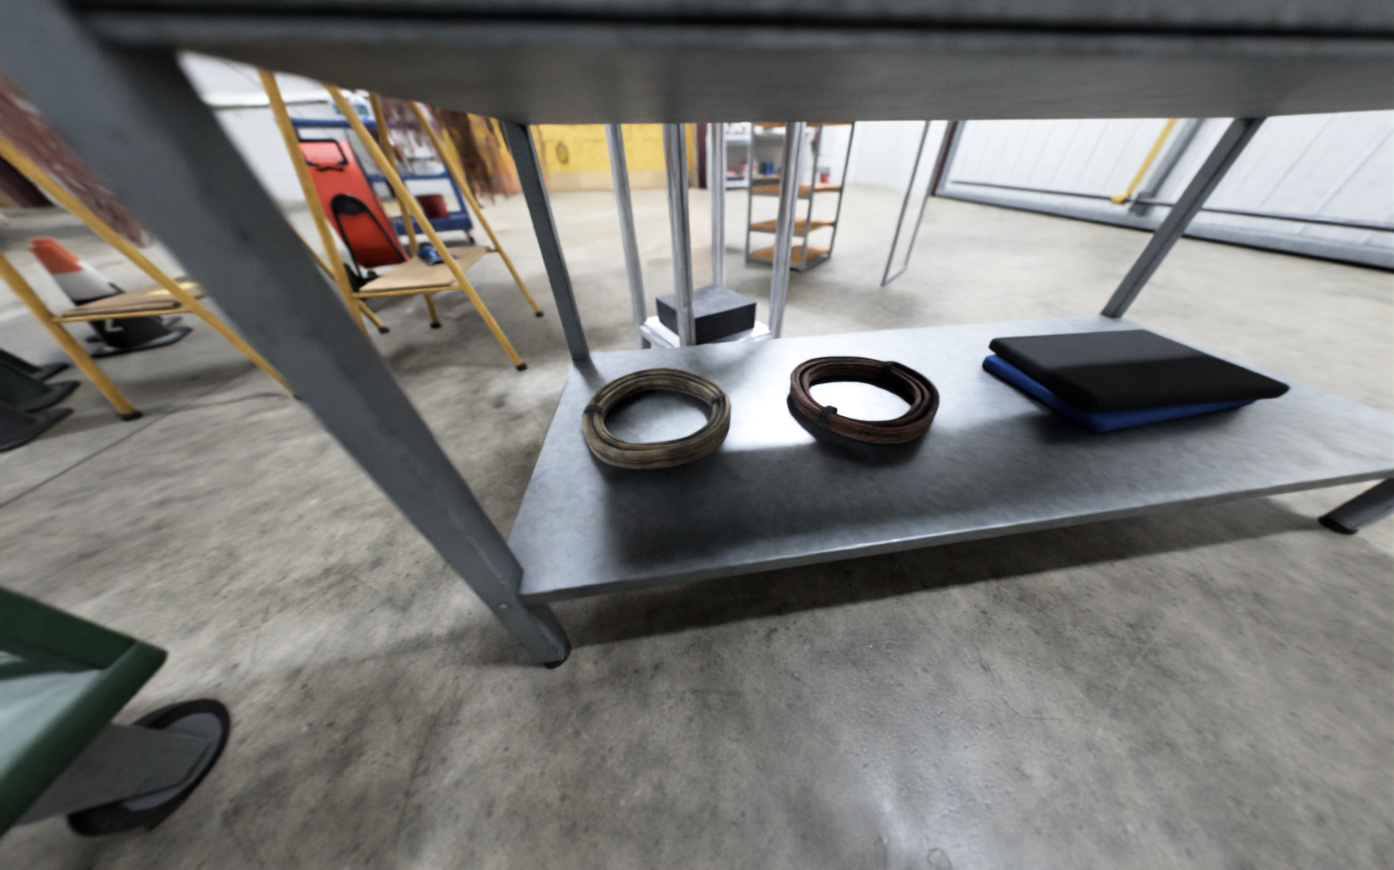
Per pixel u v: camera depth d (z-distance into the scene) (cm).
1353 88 35.5
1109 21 18.5
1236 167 280.3
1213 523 78.8
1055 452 63.7
